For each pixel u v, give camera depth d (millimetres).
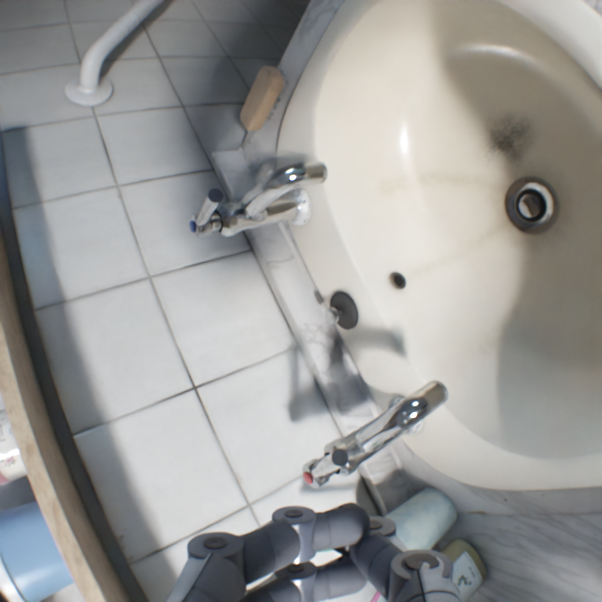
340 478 465
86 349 406
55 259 426
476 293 460
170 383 430
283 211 454
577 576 278
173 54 642
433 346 426
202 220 386
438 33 337
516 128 357
